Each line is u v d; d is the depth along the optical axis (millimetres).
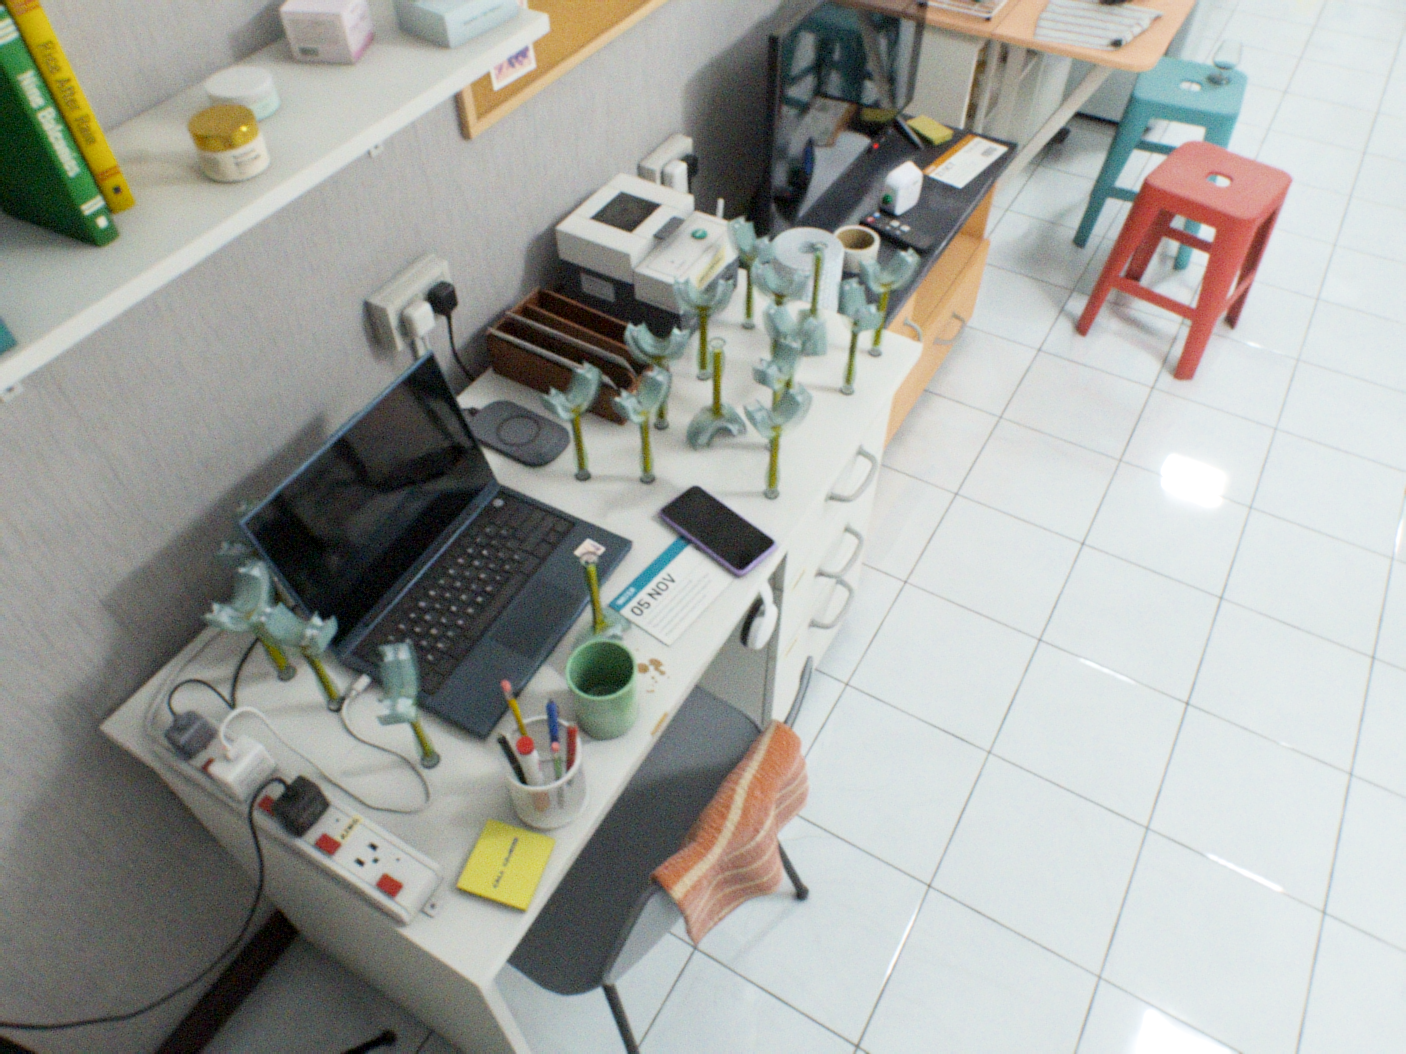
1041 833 1839
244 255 1120
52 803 1184
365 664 1184
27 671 1085
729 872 1069
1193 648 2092
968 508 2347
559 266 1672
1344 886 1770
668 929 1157
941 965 1693
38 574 1051
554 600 1240
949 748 1951
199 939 1532
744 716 1463
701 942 1722
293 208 1153
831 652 2096
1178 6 2388
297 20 983
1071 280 2904
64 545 1065
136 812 1310
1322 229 3052
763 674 1729
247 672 1199
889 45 2090
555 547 1298
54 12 856
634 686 1089
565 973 1239
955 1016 1641
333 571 1164
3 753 1099
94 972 1359
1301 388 2598
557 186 1580
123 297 782
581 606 1235
